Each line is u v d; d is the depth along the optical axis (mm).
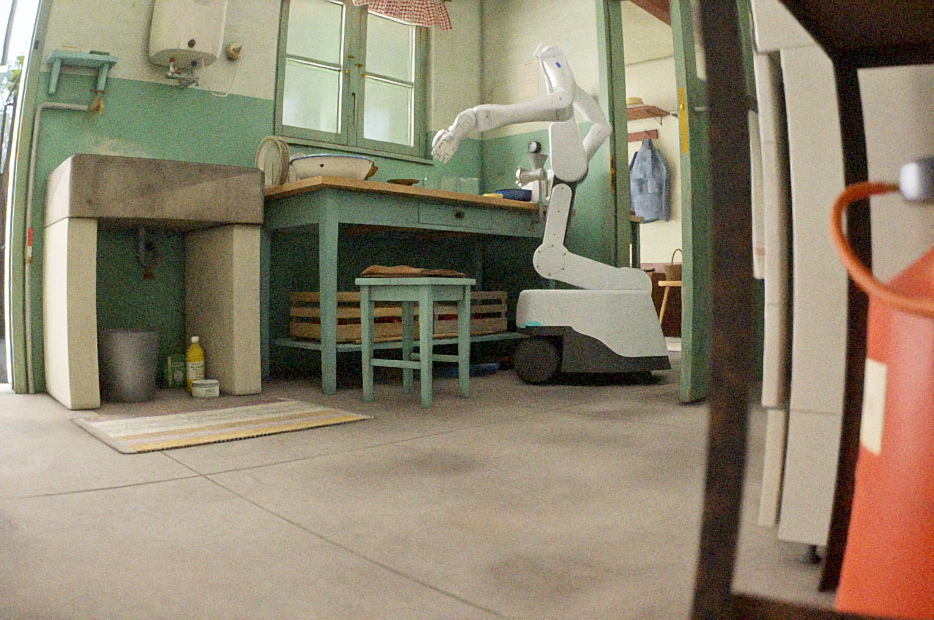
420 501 1235
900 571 411
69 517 998
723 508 429
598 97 3410
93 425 1732
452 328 3085
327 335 2479
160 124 2603
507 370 3258
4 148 9002
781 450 866
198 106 2724
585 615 763
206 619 716
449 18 3661
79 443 1530
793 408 852
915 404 419
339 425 1930
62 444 1500
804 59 819
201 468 1402
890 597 416
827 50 689
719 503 431
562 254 2869
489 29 3922
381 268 2349
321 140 3261
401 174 3552
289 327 3093
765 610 405
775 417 873
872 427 482
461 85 3853
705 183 2303
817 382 828
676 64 2204
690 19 2243
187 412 2039
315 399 2377
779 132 880
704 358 2292
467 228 3000
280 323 3058
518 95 3779
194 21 2415
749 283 418
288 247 3081
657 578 859
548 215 2911
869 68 713
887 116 741
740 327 423
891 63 689
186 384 2606
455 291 2371
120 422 1803
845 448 758
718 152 430
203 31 2449
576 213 3531
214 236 2496
